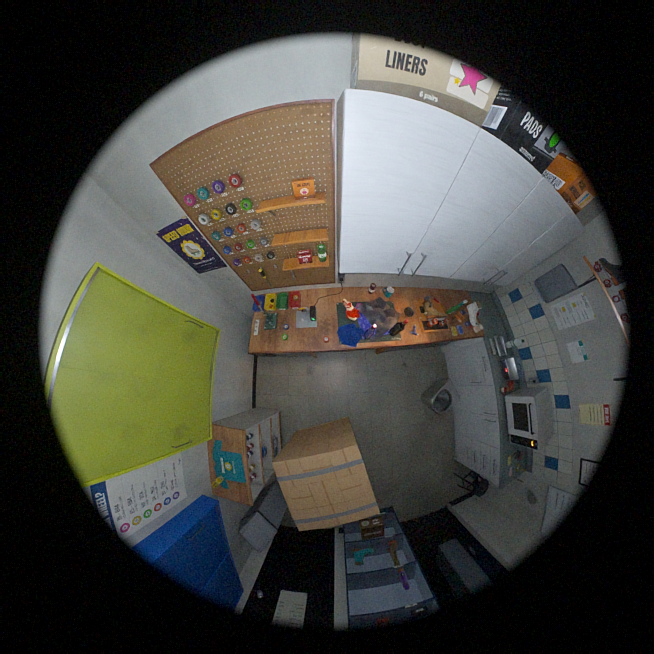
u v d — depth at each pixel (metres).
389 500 1.291
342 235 0.518
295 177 0.443
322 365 2.011
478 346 1.308
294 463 0.870
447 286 1.342
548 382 0.636
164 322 0.568
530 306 0.859
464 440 1.320
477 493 0.879
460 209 0.344
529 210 0.228
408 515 1.160
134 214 0.303
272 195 0.506
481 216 0.342
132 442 0.256
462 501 1.065
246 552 0.575
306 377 1.954
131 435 0.264
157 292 0.588
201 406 0.769
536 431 0.514
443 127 0.134
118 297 0.294
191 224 0.526
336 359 2.039
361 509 0.713
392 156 0.234
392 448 1.587
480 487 0.907
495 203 0.273
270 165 0.375
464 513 0.859
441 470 1.392
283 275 1.113
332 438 1.156
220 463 0.785
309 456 0.894
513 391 0.949
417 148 0.201
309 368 1.997
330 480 0.821
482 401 1.176
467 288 1.348
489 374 1.129
